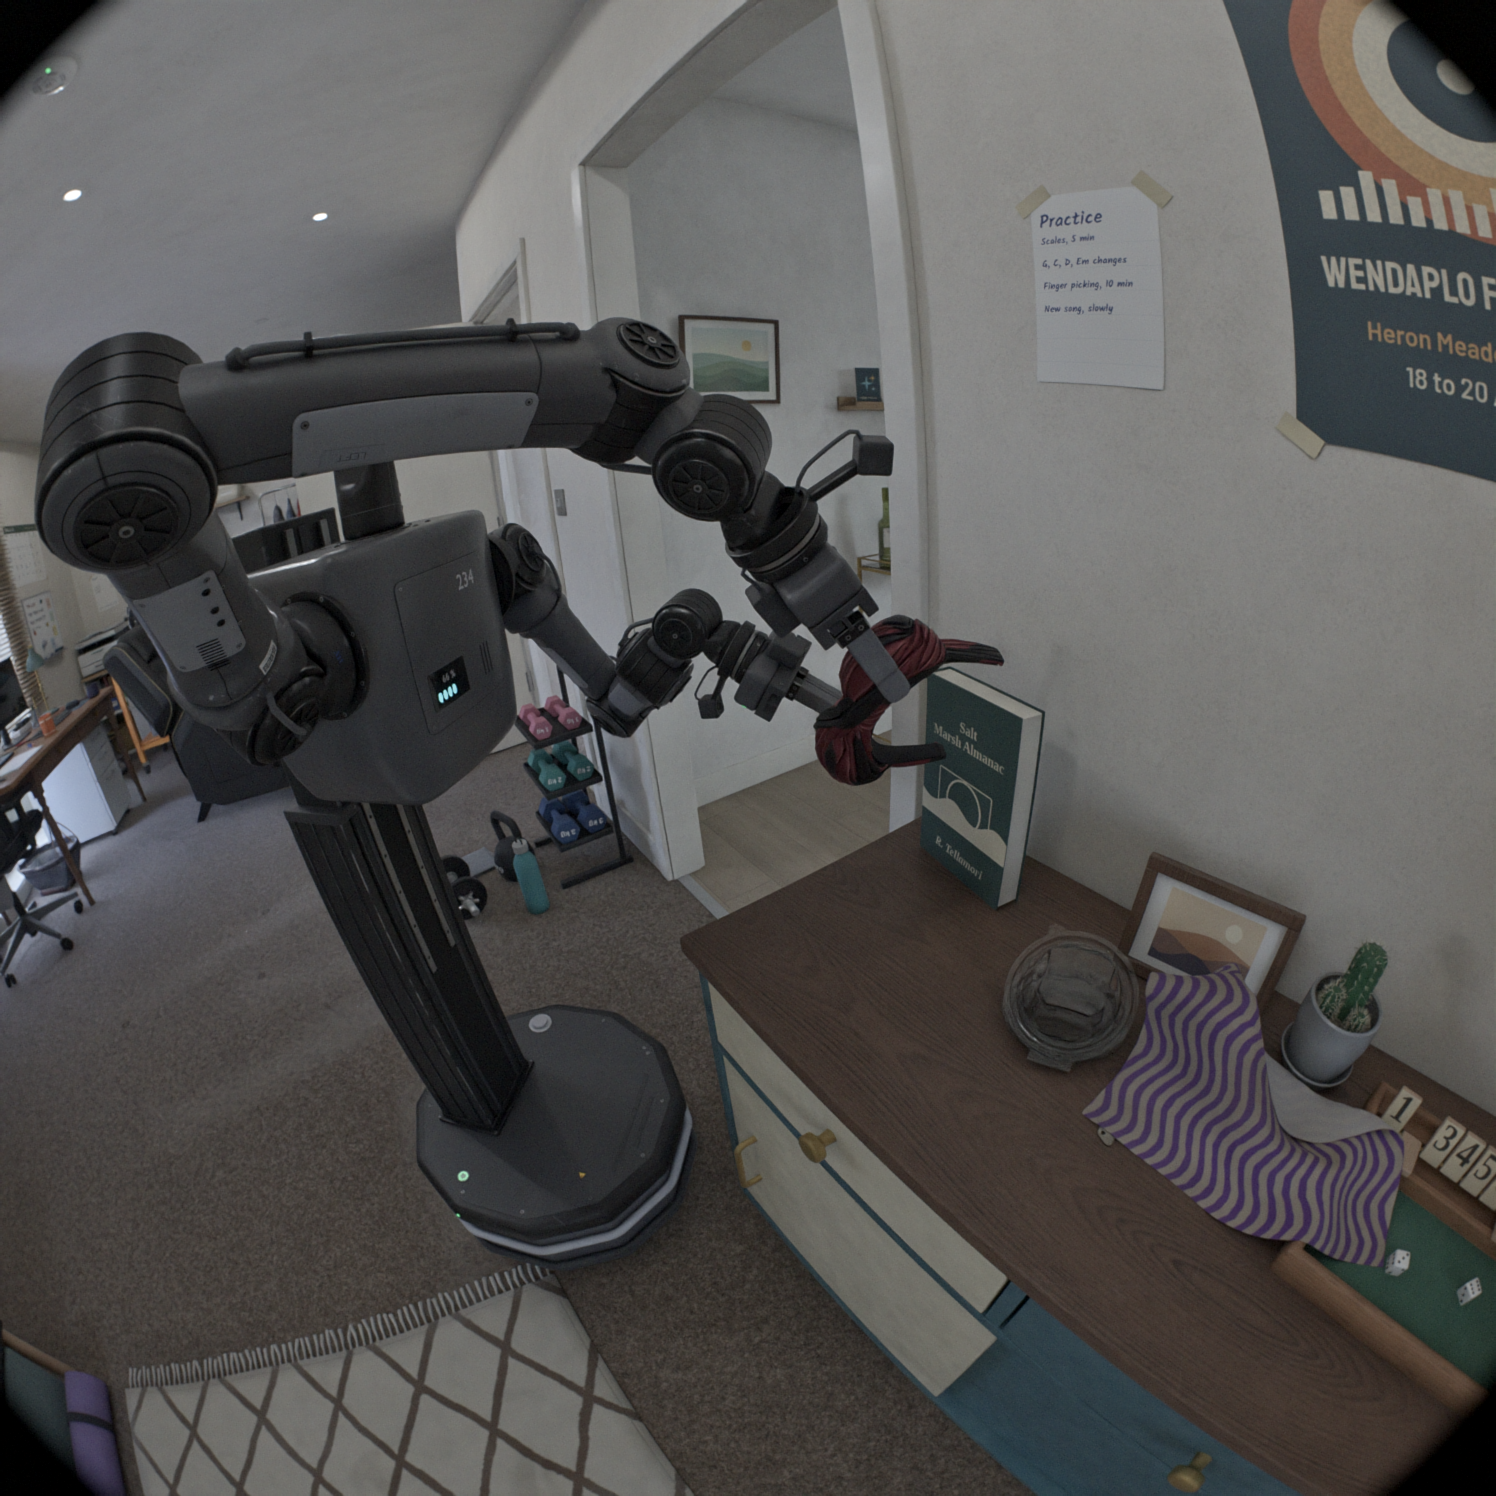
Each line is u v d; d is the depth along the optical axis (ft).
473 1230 2.852
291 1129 3.871
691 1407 2.316
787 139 5.579
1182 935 1.758
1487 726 0.960
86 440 0.479
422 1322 2.660
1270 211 0.984
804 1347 2.625
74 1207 2.532
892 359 2.342
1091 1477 1.150
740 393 6.537
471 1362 2.457
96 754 8.094
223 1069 4.309
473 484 8.463
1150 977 1.509
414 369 0.841
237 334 8.646
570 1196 2.860
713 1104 4.281
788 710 8.433
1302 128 0.742
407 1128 4.033
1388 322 0.862
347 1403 2.019
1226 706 1.725
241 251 5.537
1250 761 1.692
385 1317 2.632
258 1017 4.950
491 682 2.366
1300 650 1.453
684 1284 3.039
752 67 4.329
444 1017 2.908
